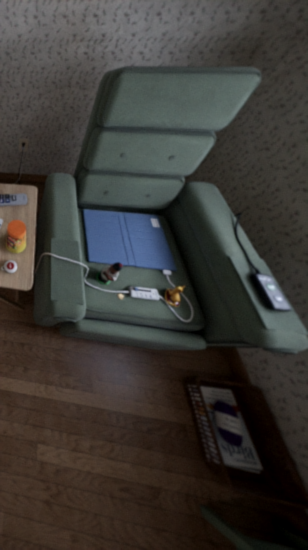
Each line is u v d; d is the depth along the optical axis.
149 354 1.110
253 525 0.793
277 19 0.864
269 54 0.958
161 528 0.798
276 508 0.812
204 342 0.767
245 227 1.057
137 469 0.885
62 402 1.017
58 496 0.854
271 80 1.003
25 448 0.935
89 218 1.036
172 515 0.814
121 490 0.855
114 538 0.791
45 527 0.812
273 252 0.930
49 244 0.814
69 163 1.654
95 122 0.857
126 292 0.831
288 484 0.793
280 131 0.947
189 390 0.986
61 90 1.210
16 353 1.139
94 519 0.817
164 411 0.982
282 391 0.856
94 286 0.859
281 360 0.868
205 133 0.786
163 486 0.856
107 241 0.960
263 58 0.972
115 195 1.009
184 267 0.889
